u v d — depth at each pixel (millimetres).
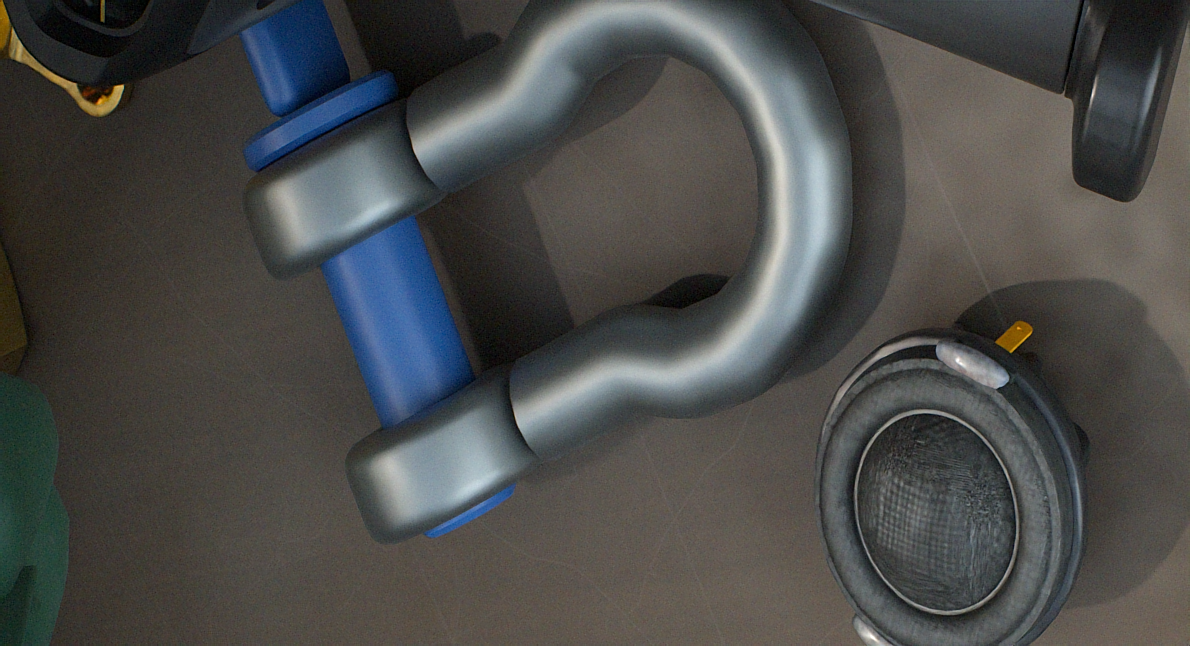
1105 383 440
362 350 468
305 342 505
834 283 445
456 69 457
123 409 528
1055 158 433
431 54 477
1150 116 367
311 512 515
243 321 510
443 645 510
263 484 518
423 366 466
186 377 519
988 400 421
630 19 439
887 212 448
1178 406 436
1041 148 434
